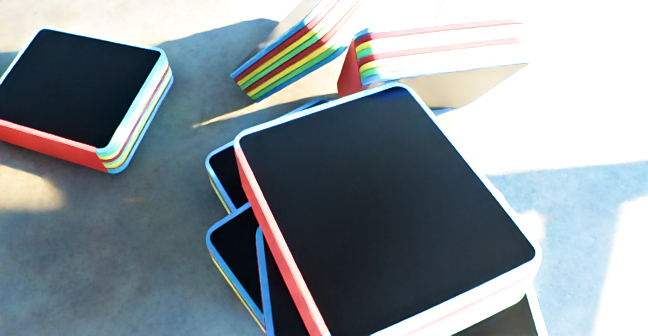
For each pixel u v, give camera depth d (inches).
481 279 11.78
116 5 26.51
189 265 19.48
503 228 12.64
